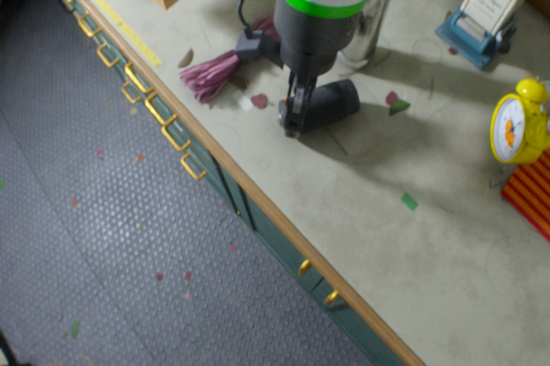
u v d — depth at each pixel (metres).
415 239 0.543
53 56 1.750
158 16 0.682
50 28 1.818
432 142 0.597
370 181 0.573
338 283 0.520
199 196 1.505
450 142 0.598
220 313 1.353
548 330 0.495
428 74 0.643
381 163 0.583
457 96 0.629
